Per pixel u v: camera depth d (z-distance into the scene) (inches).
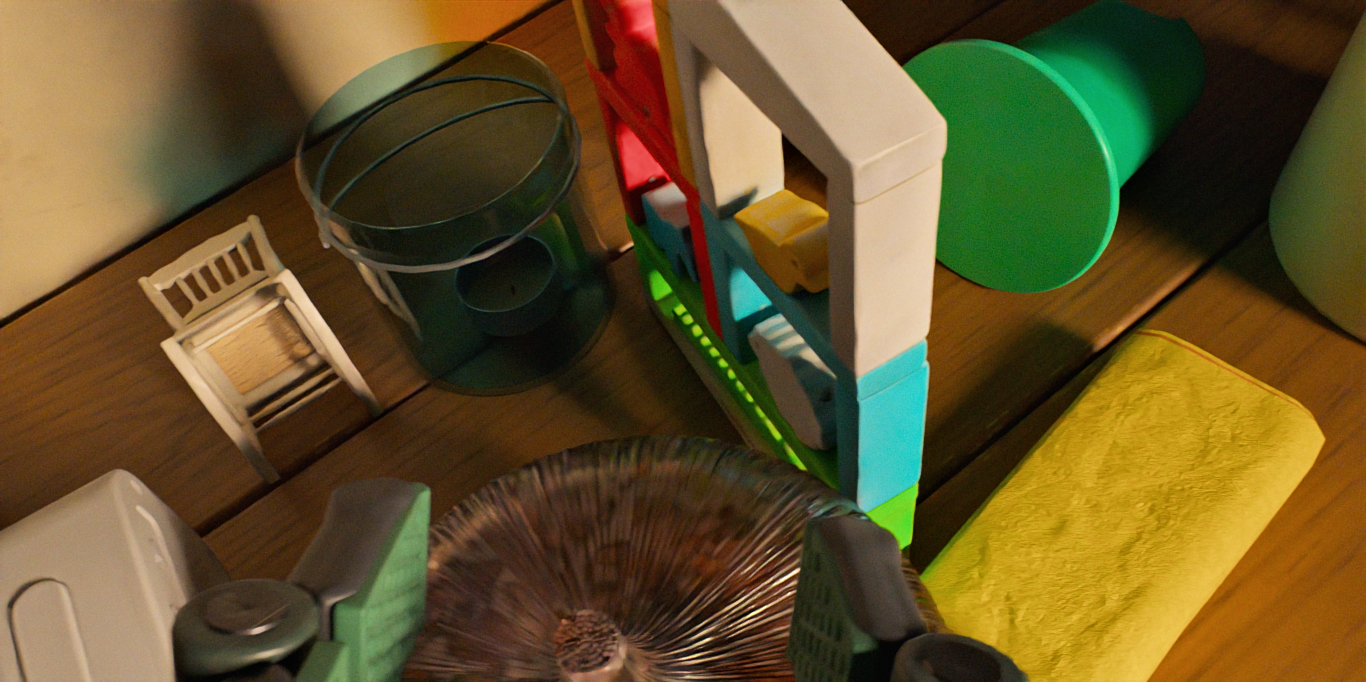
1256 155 16.62
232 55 18.55
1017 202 14.59
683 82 10.10
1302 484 13.46
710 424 15.18
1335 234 13.90
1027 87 13.58
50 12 16.42
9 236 18.04
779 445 13.93
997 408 14.68
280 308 16.02
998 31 19.07
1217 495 12.50
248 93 19.13
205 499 15.64
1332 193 13.70
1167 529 12.36
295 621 4.97
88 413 16.90
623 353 16.11
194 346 15.01
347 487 6.22
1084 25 15.14
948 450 14.42
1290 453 12.73
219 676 4.74
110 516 12.03
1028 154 14.08
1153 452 12.98
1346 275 14.04
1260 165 16.49
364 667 5.30
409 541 5.93
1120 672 11.58
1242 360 14.59
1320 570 12.81
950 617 12.23
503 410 15.82
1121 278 15.64
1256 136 16.84
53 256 18.71
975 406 14.75
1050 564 12.36
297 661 4.91
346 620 5.19
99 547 11.82
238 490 15.65
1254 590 12.78
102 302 18.28
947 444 14.47
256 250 18.49
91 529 11.97
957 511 13.89
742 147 10.58
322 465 15.70
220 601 5.02
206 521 15.44
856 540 6.19
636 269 17.04
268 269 16.14
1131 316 15.28
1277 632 12.47
